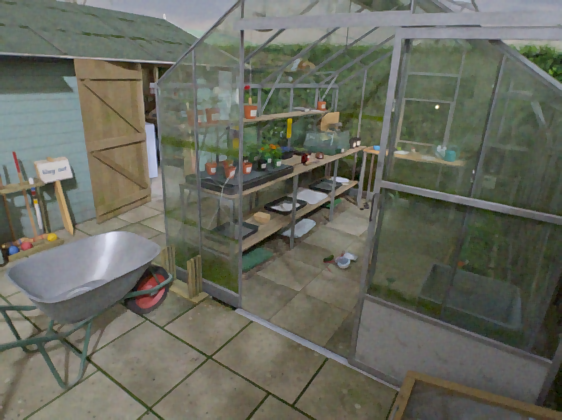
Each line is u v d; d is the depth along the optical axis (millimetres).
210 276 3016
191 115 2646
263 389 1954
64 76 3430
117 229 3798
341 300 2775
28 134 3281
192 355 2163
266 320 2523
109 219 4035
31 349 2098
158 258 3258
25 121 3235
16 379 1916
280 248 3564
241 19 1947
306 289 2896
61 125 3514
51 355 2096
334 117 4909
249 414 1803
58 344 2183
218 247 2886
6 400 1789
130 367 2048
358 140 4621
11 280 1818
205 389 1933
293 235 3508
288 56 5542
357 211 4650
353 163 5404
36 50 3109
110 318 2442
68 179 3698
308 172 5209
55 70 3348
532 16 1236
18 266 1973
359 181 4907
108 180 3917
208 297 2734
